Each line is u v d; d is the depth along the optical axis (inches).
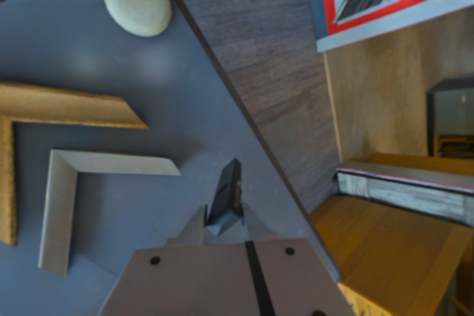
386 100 107.02
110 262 14.72
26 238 12.24
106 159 13.16
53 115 11.75
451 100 125.90
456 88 124.74
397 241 60.80
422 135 138.78
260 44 61.52
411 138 129.52
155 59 14.96
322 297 4.32
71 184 12.53
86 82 12.97
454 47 152.03
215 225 8.70
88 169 12.93
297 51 69.85
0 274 11.86
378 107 103.31
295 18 67.85
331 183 88.25
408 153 129.50
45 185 12.42
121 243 14.98
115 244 14.78
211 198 18.60
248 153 20.28
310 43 72.80
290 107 70.60
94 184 13.74
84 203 13.54
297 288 4.55
